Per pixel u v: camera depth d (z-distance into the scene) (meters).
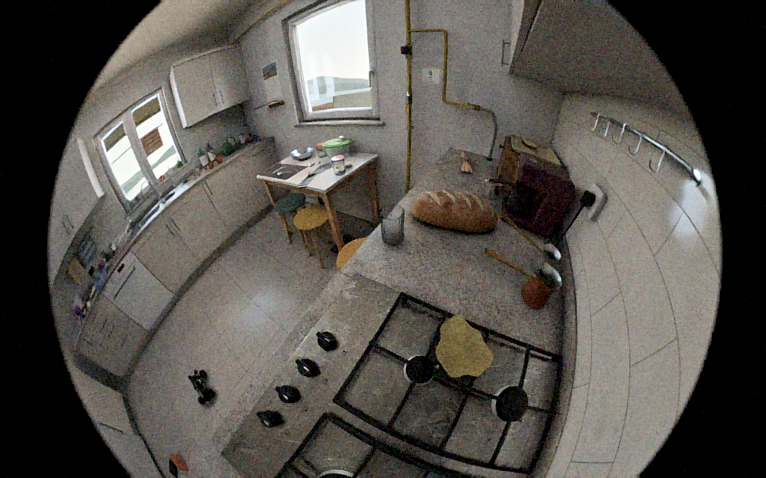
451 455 0.203
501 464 0.181
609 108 0.199
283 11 0.645
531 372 0.296
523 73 0.506
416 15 0.565
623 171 0.200
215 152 1.681
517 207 0.579
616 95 0.144
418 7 0.515
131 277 0.806
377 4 0.554
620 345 0.144
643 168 0.128
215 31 0.638
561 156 0.603
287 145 1.858
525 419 0.231
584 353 0.234
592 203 0.326
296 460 0.208
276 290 1.518
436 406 0.284
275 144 1.936
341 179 1.193
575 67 0.165
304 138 1.678
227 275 1.637
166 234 1.135
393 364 0.343
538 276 0.368
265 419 0.234
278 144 1.912
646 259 0.130
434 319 0.404
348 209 2.107
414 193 0.744
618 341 0.153
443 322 0.363
